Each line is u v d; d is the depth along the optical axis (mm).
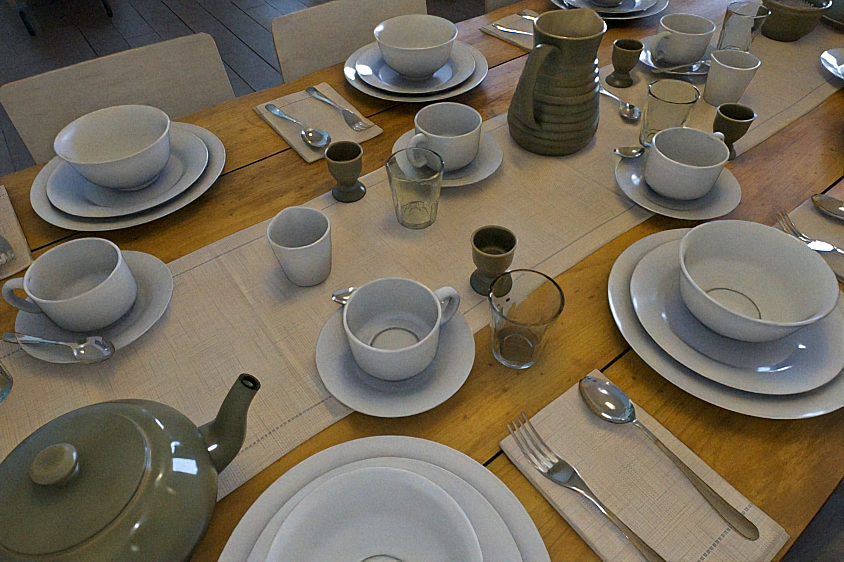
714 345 542
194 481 391
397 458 449
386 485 389
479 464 448
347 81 963
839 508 588
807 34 1069
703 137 702
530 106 708
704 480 457
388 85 905
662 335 537
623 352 557
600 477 460
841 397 488
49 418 511
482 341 566
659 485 455
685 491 451
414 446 462
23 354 562
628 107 869
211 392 528
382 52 899
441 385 510
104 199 719
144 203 695
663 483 456
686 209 695
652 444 480
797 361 520
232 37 2906
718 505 440
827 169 764
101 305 539
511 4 1244
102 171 666
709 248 574
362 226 693
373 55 978
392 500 397
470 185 749
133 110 746
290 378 538
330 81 964
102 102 896
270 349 562
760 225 557
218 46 2831
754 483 460
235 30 2969
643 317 550
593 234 676
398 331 553
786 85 930
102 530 346
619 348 558
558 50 689
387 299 548
